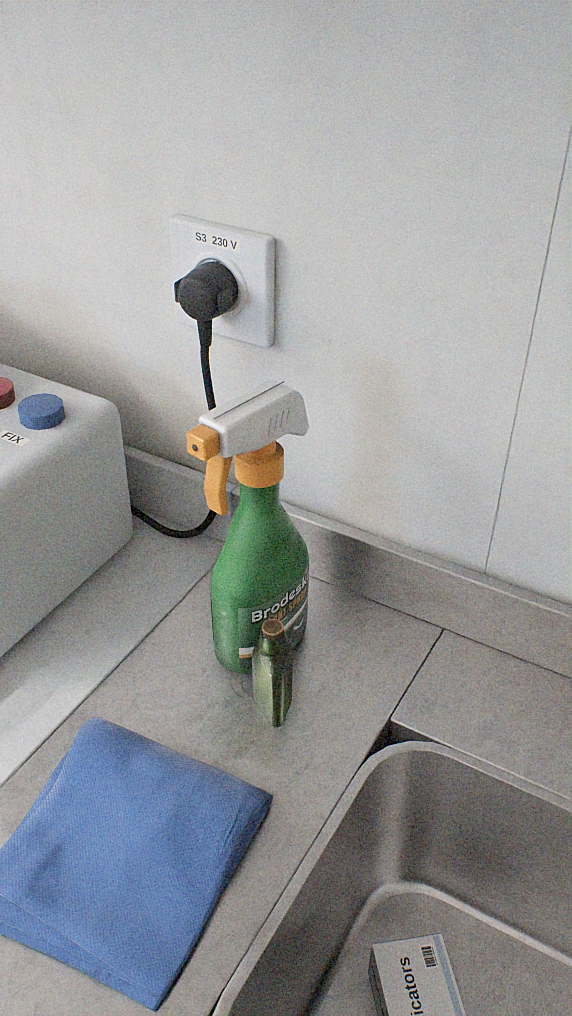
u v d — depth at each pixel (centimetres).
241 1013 51.9
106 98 64.0
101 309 75.6
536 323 56.9
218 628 66.6
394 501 70.8
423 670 69.2
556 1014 63.7
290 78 56.4
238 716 65.6
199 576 77.2
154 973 50.8
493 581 68.3
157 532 81.7
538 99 49.8
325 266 62.4
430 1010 59.9
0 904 53.8
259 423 56.8
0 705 66.1
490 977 65.7
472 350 60.2
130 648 70.7
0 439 66.4
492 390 61.1
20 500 64.1
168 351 74.4
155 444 81.4
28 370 84.8
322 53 54.5
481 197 54.3
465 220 55.6
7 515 63.4
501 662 69.9
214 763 62.4
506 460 63.6
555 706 66.6
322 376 67.7
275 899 54.8
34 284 78.1
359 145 56.4
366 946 67.3
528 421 60.9
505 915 68.3
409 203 56.8
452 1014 59.7
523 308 56.8
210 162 62.6
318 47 54.4
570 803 60.3
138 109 63.2
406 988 61.0
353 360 65.5
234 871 56.2
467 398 62.4
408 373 63.7
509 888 66.6
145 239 69.2
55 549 69.5
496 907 68.3
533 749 63.6
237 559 62.9
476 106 51.6
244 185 62.2
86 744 60.0
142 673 68.7
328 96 55.7
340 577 75.4
